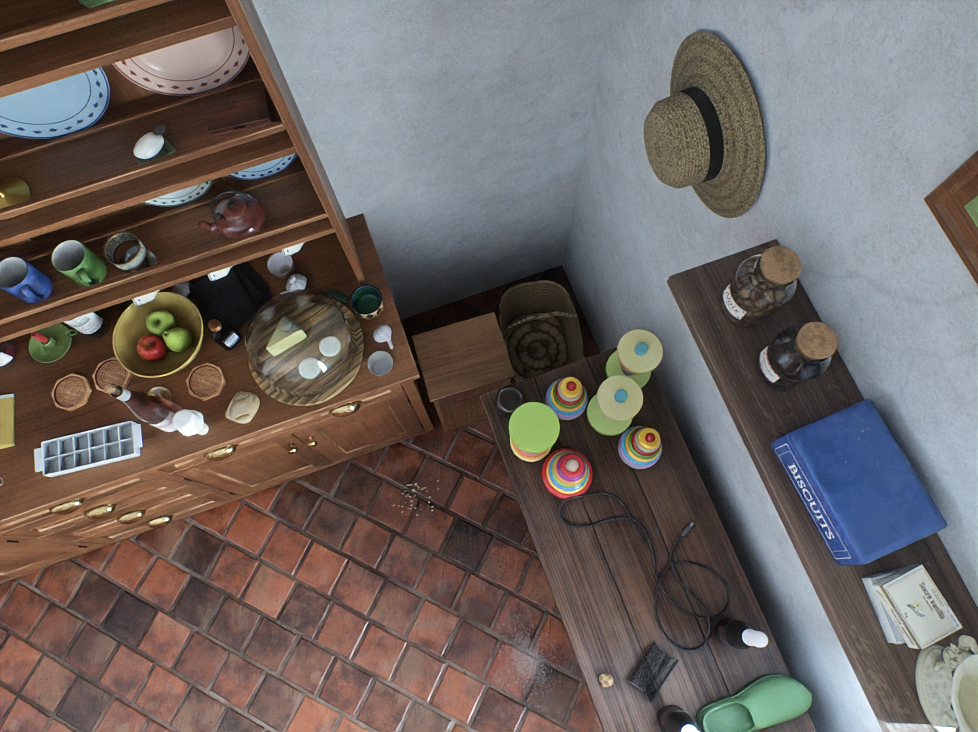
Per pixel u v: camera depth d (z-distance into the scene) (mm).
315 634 2588
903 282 1013
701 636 1798
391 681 2532
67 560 2693
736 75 1212
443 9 1474
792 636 1888
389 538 2679
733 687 1760
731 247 1479
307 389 1901
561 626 2564
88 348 1983
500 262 2756
